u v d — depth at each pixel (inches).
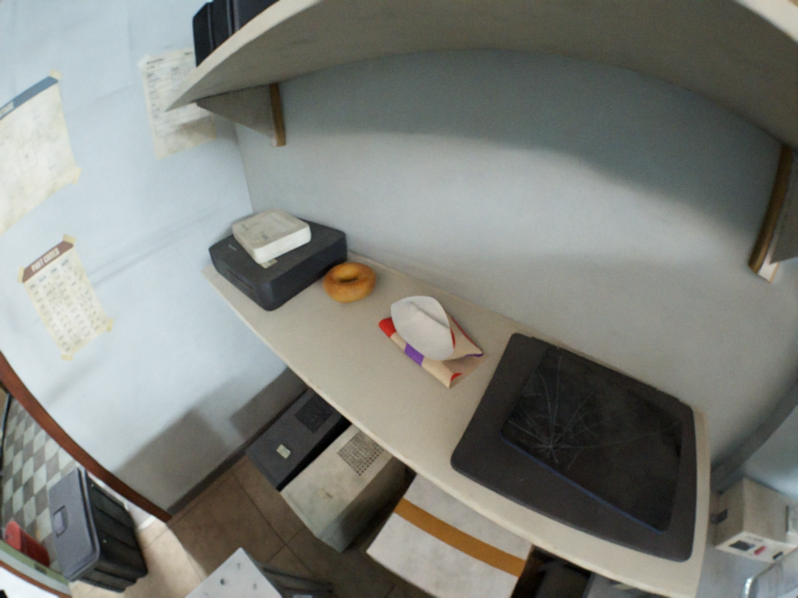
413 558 21.36
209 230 32.77
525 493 9.09
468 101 13.43
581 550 7.26
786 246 3.62
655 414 10.01
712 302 8.54
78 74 11.98
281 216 24.33
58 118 12.15
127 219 23.27
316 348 17.08
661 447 8.60
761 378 6.44
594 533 7.13
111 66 14.81
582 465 9.18
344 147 20.84
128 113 18.97
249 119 21.84
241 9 11.51
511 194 14.55
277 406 53.58
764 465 5.78
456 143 15.18
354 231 24.79
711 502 8.23
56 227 15.92
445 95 14.04
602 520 7.39
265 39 7.19
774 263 4.54
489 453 10.68
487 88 12.40
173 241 29.06
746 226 5.97
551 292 15.51
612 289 12.75
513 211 14.94
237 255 21.95
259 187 32.82
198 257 32.62
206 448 41.12
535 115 11.60
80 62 11.49
